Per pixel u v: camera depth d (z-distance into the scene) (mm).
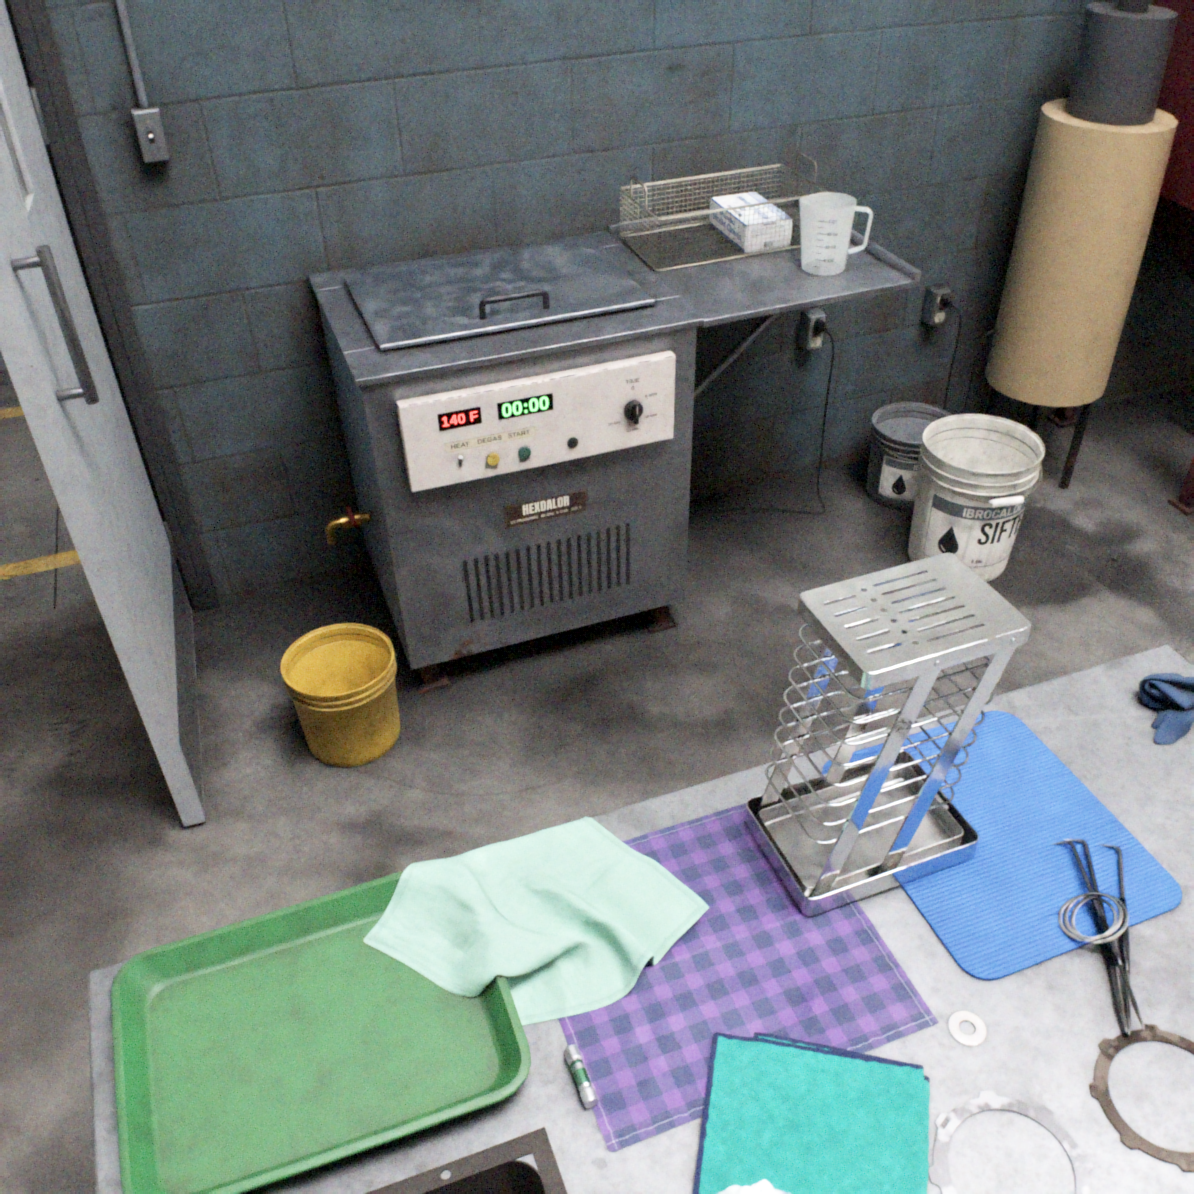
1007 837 1141
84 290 2306
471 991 1002
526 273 2459
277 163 2361
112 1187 877
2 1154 1786
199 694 2669
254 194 2381
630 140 2609
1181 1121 902
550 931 1060
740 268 2508
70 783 2447
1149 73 2616
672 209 2749
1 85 1814
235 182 2353
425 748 2508
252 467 2748
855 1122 905
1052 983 1010
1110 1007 989
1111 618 2835
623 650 2768
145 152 2219
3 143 1741
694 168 2707
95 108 2175
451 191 2527
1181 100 2870
